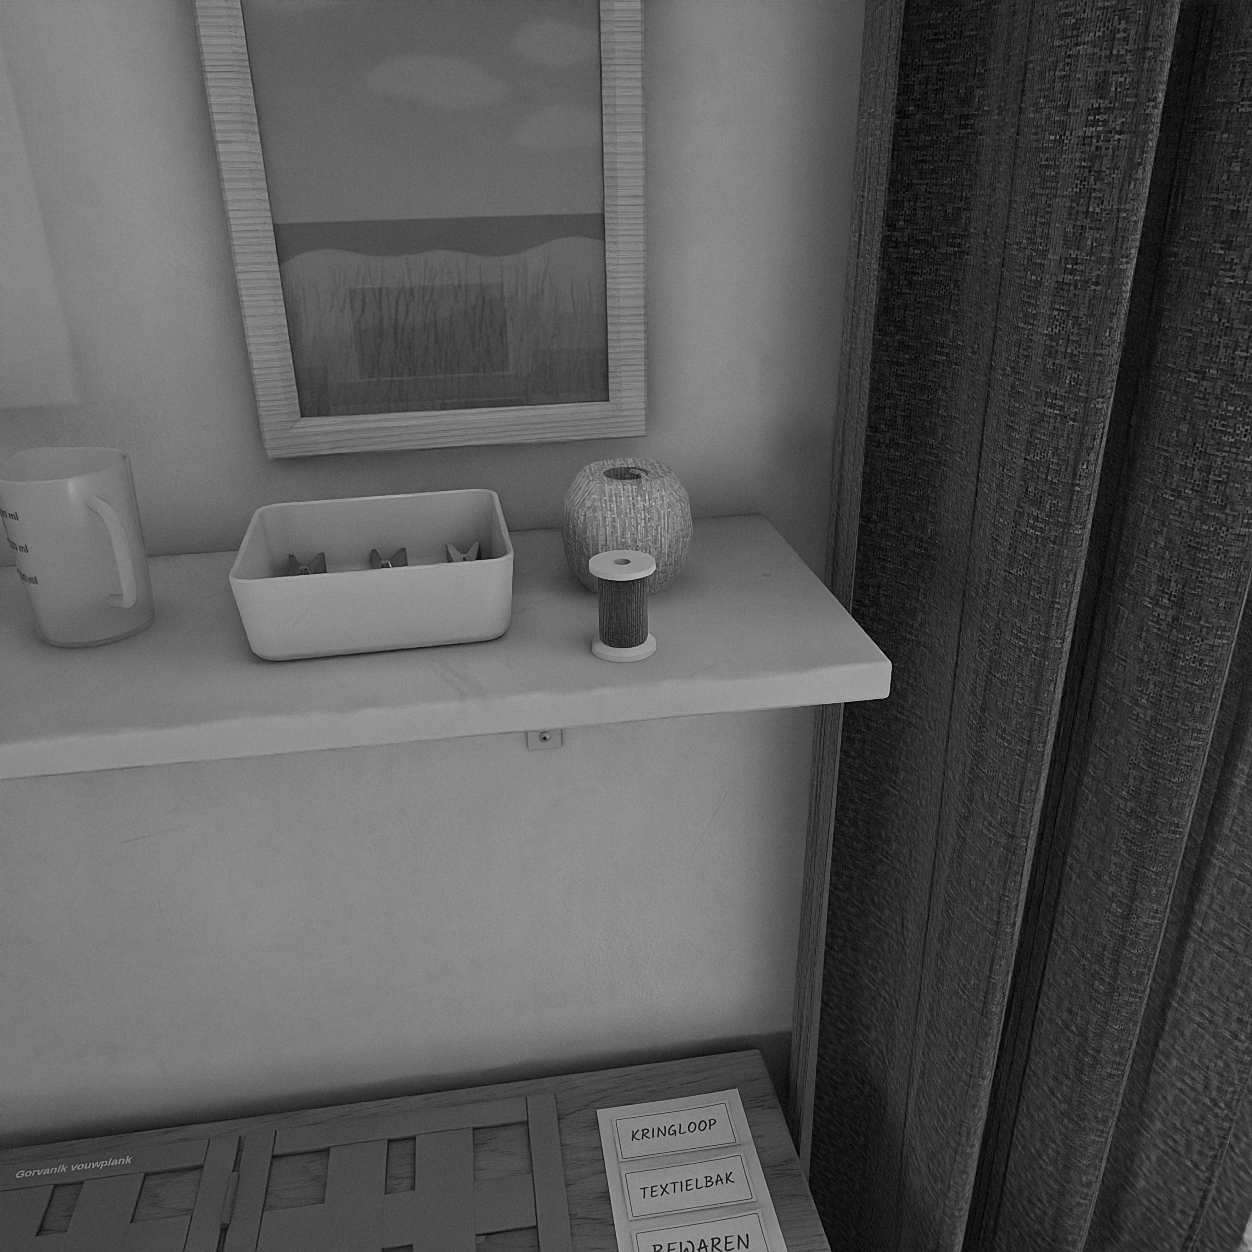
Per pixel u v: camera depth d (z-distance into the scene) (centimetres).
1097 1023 65.9
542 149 55.8
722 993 84.7
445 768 72.4
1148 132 42.7
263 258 55.2
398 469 63.5
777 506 68.2
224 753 45.2
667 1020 85.0
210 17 50.5
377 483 63.6
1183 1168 73.0
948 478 62.5
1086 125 44.6
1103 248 45.0
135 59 52.9
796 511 68.5
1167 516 54.3
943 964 66.5
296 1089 82.2
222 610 55.3
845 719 75.5
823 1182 94.5
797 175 60.0
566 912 79.0
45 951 73.6
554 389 61.1
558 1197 72.9
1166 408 53.3
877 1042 82.3
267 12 51.4
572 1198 73.3
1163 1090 73.4
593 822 76.1
